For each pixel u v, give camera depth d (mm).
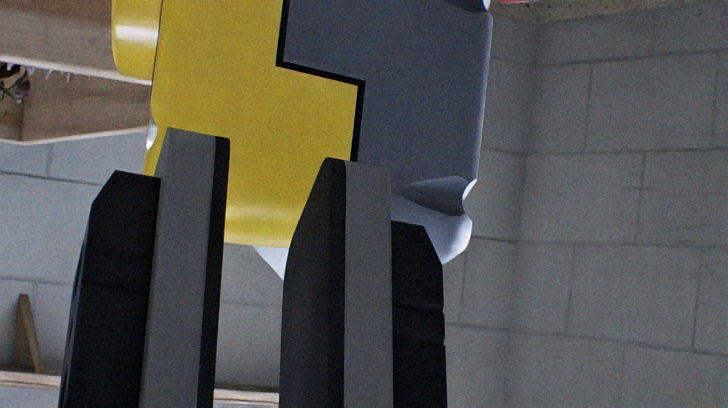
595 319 3425
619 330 3353
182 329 154
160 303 155
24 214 3069
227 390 3114
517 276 3679
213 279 158
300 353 171
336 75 217
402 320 167
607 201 3438
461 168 216
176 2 218
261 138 216
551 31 3677
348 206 169
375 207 170
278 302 3367
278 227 219
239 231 221
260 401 3154
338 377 155
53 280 3102
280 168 216
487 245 3650
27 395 3073
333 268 164
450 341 3598
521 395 3611
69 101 835
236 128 217
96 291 158
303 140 216
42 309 3090
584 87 3551
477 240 3635
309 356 166
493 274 3660
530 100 3712
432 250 174
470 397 3629
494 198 3659
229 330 3307
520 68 3696
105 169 3158
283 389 177
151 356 151
